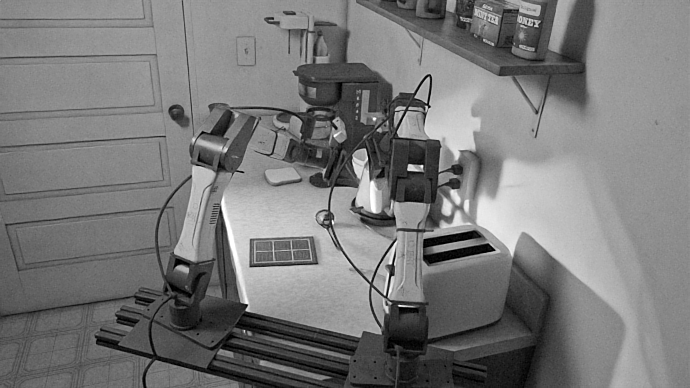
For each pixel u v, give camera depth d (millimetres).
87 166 2240
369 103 1842
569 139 1071
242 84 2283
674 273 869
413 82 1731
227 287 2039
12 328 2371
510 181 1276
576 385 1123
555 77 1092
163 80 2173
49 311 2480
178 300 1077
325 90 1791
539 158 1165
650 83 878
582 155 1041
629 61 913
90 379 2147
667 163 862
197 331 1096
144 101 2192
